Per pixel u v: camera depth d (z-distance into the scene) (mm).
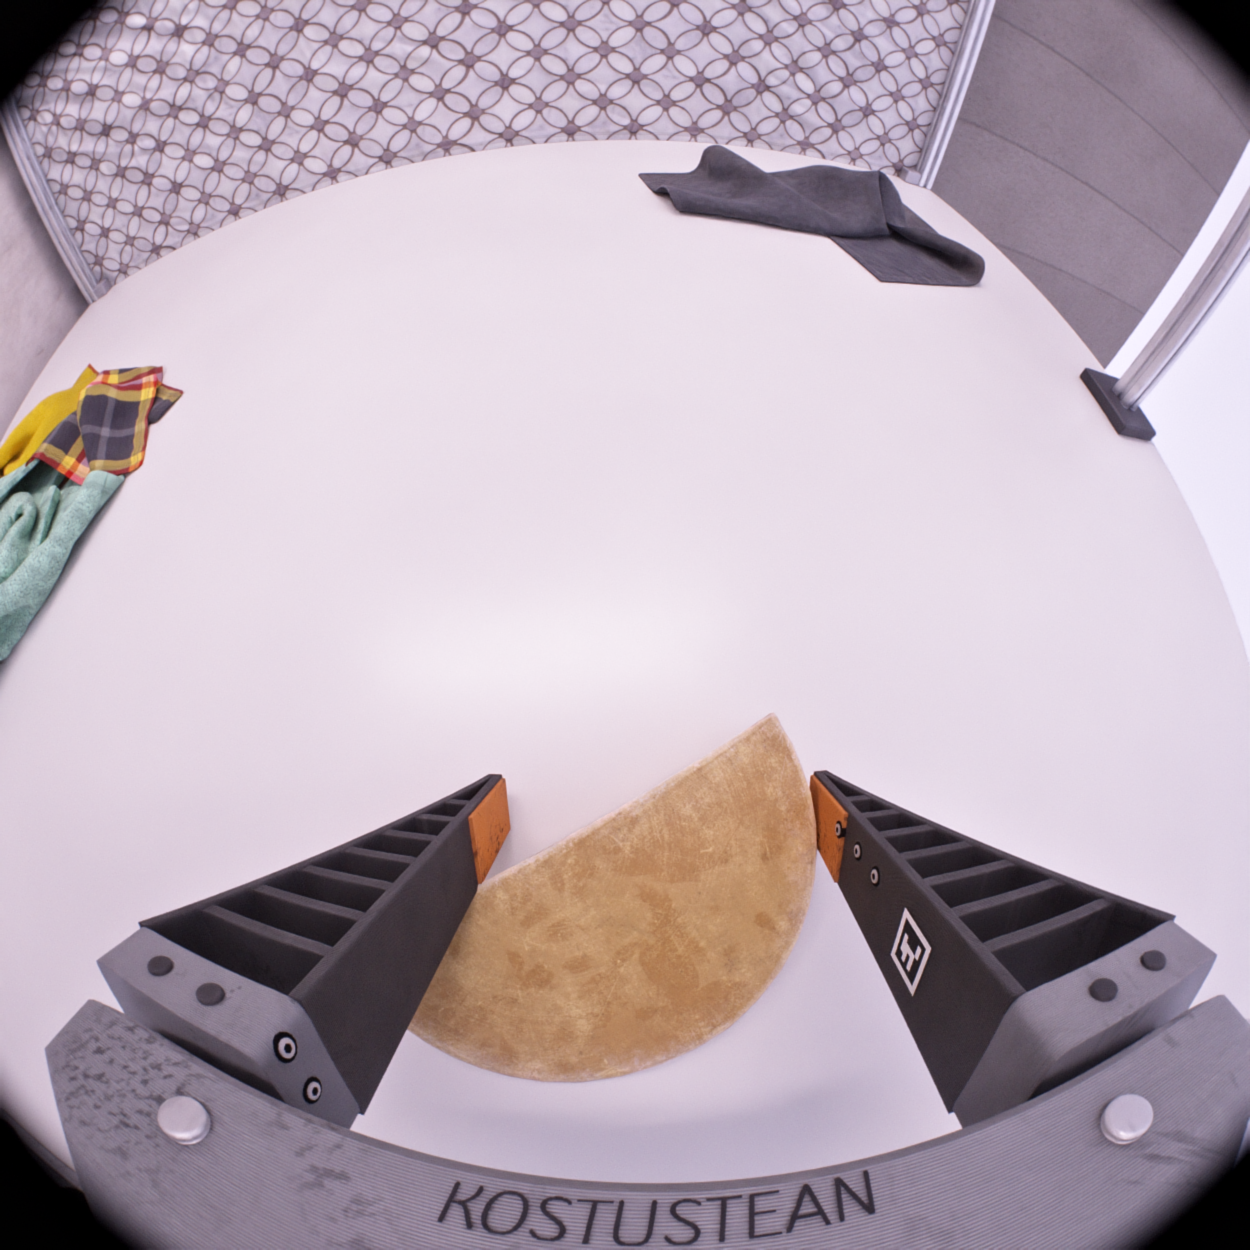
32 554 147
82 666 154
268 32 166
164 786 140
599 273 267
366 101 290
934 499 210
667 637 178
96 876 117
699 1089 116
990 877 73
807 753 164
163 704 153
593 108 359
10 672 145
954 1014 52
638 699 169
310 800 147
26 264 194
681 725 166
